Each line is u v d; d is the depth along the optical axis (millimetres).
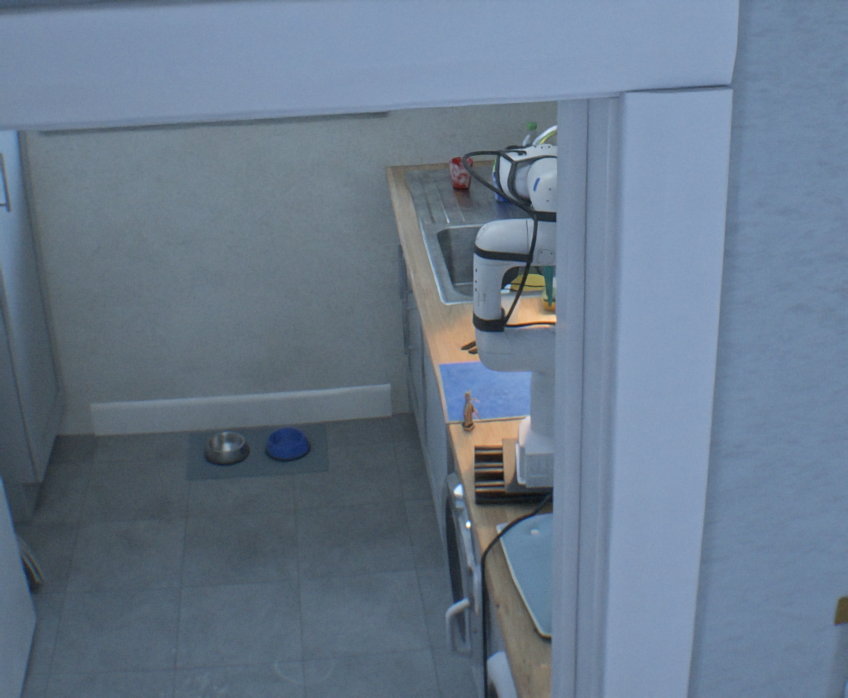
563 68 644
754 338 736
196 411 3849
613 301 708
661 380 710
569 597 824
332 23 610
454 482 2559
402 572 3196
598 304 721
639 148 668
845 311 744
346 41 614
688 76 662
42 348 3518
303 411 3923
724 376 739
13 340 3150
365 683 2767
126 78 597
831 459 777
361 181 3750
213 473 3626
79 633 2874
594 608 775
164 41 596
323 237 3778
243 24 601
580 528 805
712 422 748
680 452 728
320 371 3910
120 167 3585
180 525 3363
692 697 819
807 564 801
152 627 2923
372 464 3711
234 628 2942
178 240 3687
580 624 822
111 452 3716
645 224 681
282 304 3816
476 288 2025
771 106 692
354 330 3891
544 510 2063
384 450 3790
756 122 693
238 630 2935
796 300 734
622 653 774
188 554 3233
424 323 2751
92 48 589
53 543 3235
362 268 3834
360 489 3578
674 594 762
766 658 822
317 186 3726
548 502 2087
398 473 3666
